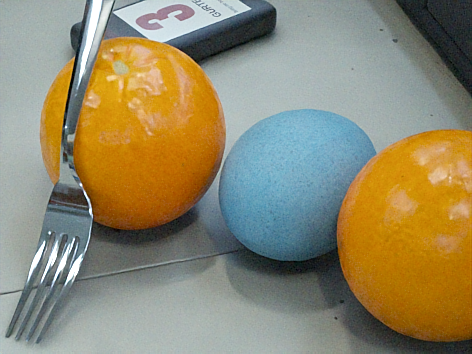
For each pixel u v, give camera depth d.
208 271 0.493
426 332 0.432
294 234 0.461
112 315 0.475
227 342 0.462
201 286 0.486
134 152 0.462
